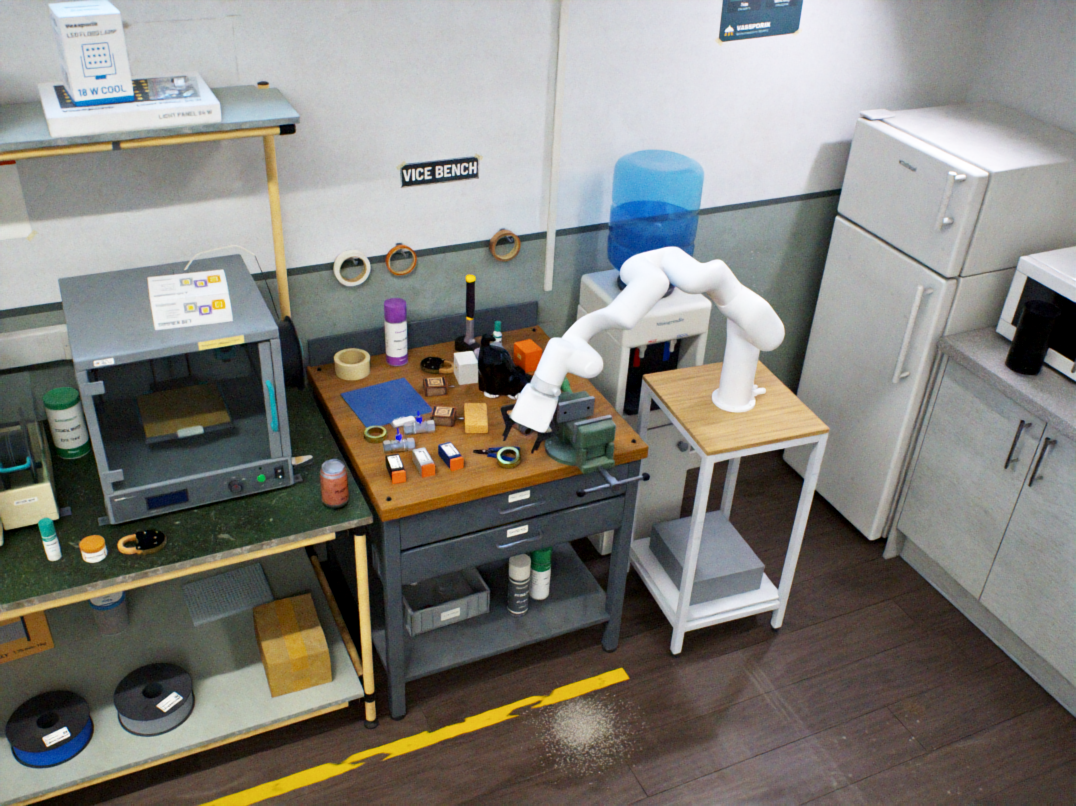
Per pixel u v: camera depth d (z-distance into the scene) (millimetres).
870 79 3516
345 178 2917
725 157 3433
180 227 2794
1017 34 3499
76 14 2216
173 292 2372
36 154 2276
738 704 3169
